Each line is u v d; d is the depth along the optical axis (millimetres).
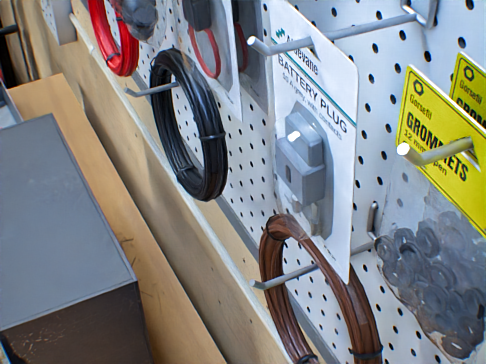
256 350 1105
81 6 1446
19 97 1675
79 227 1050
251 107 719
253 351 1123
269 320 983
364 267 608
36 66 2439
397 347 596
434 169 331
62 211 1073
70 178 1123
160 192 1337
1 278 982
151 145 1243
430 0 404
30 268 995
